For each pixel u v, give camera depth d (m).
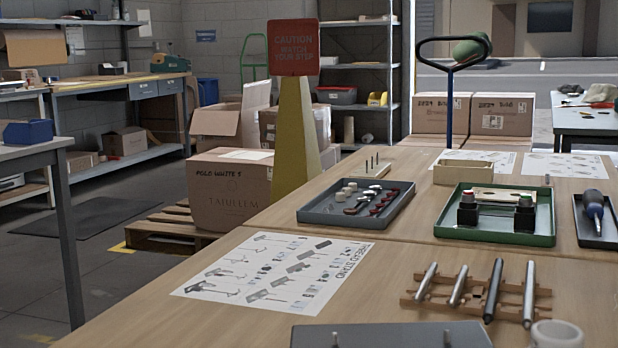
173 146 5.935
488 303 0.661
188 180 3.399
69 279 2.212
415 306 0.702
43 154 2.054
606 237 0.913
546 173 1.341
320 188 1.264
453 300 0.674
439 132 4.724
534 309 0.690
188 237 3.716
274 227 1.017
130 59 6.237
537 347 0.395
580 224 0.977
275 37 2.694
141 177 5.376
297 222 1.037
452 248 0.892
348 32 6.404
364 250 0.892
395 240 0.942
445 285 0.762
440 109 4.681
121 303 0.733
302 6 6.030
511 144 4.209
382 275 0.799
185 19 7.070
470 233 0.917
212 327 0.667
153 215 3.760
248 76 6.933
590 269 0.801
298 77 2.644
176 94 6.159
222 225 3.379
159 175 5.438
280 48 2.696
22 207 4.486
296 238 0.953
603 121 2.717
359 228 0.996
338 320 0.676
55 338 2.485
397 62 6.283
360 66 5.947
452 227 0.927
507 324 0.657
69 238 2.181
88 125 5.705
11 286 3.029
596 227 0.930
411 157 1.556
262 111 3.795
